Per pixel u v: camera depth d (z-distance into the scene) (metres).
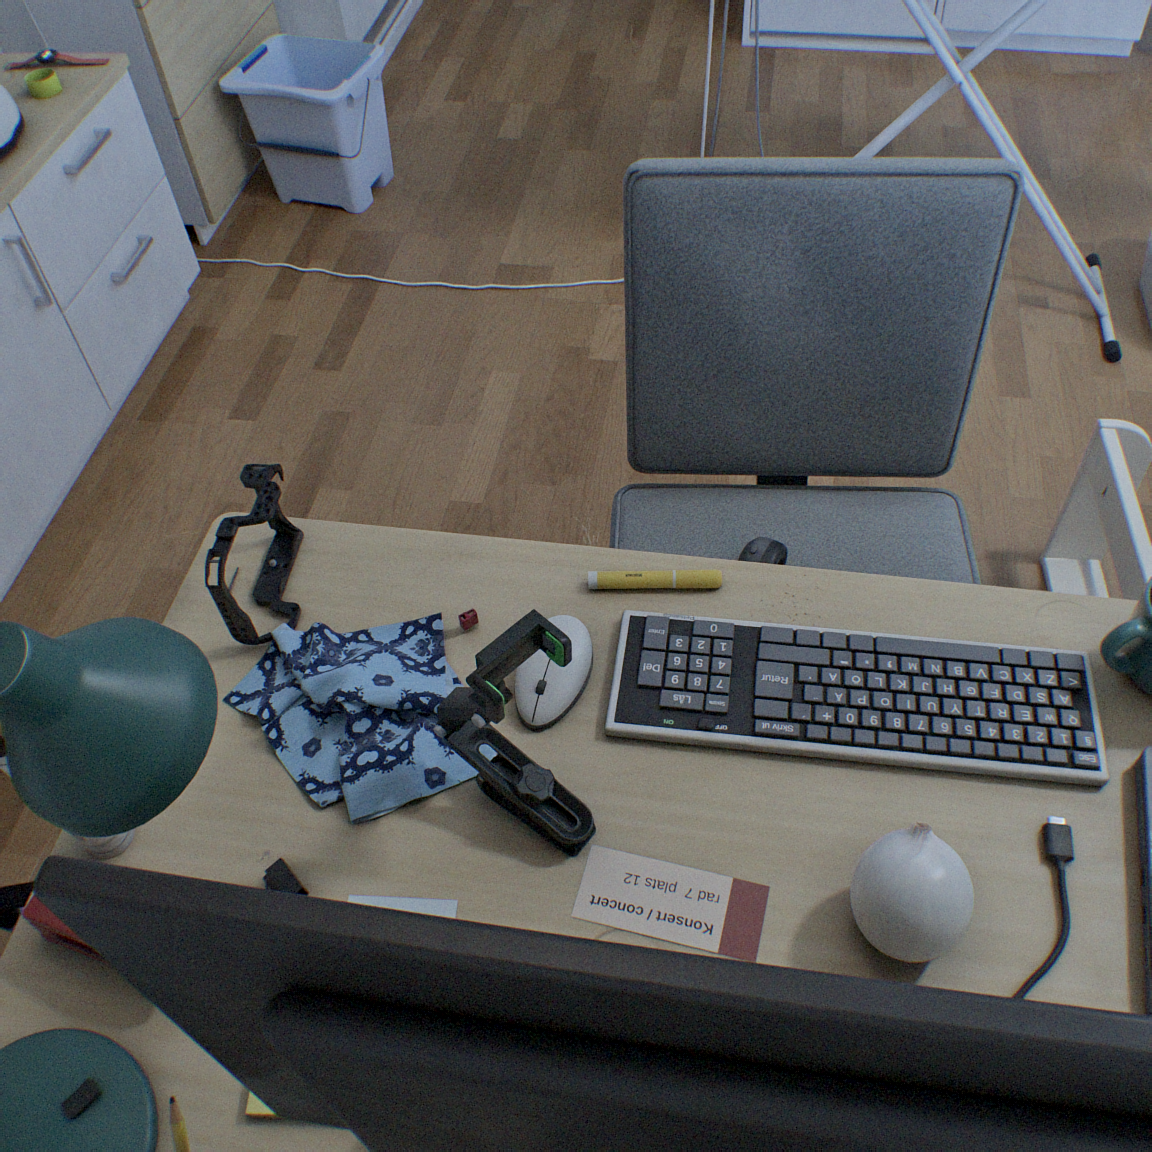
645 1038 0.380
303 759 0.906
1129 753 0.870
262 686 0.954
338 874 0.843
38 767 0.512
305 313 2.482
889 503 1.409
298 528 1.052
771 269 1.210
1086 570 1.876
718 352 1.288
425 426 2.224
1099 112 2.871
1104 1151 0.349
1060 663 0.905
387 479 2.135
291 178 2.701
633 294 1.257
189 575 1.041
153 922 0.374
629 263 1.227
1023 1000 0.334
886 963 0.777
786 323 1.256
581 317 2.418
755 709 0.894
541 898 0.822
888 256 1.186
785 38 3.165
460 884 0.833
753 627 0.951
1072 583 1.860
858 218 1.158
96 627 0.547
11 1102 0.725
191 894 0.369
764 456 1.407
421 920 0.360
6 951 0.816
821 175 1.136
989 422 2.148
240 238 2.689
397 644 0.972
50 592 2.000
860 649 0.925
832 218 1.162
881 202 1.144
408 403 2.270
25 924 0.829
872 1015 0.333
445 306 2.469
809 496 1.421
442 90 3.108
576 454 2.150
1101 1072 0.332
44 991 0.795
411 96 3.096
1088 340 2.289
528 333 2.393
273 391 2.318
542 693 0.907
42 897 0.375
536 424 2.210
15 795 1.736
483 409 2.246
